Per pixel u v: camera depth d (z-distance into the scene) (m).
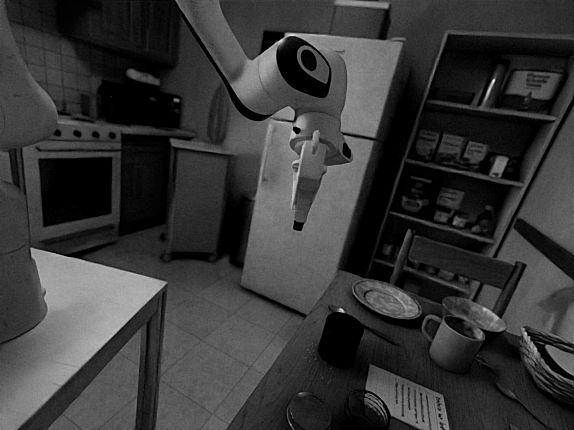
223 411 1.261
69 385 0.437
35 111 0.447
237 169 2.703
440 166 1.765
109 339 0.513
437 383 0.614
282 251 1.917
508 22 1.733
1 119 0.399
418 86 1.978
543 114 1.568
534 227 1.400
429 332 0.779
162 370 1.391
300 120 0.525
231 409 1.277
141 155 2.387
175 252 2.483
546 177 1.466
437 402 0.562
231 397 1.330
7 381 0.415
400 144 2.098
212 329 1.713
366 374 0.598
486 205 1.777
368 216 2.302
